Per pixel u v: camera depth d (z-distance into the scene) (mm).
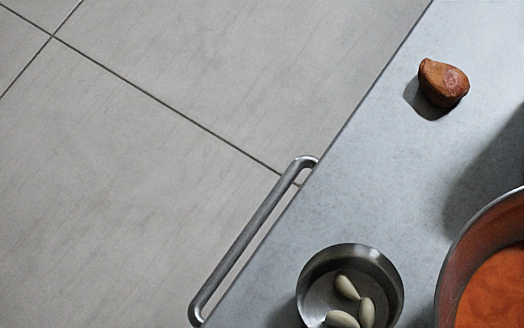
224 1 2040
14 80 1972
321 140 1933
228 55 1996
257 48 2002
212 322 894
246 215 1877
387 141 958
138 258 1845
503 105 973
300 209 933
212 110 1953
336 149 954
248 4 2038
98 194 1889
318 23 2024
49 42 2003
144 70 1982
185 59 1992
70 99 1959
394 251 919
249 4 2038
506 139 960
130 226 1867
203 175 1905
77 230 1863
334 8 2037
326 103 1961
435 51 993
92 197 1886
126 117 1946
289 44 2006
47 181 1897
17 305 1810
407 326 894
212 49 2000
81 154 1917
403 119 966
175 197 1888
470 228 841
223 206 1883
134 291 1822
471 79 983
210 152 1921
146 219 1872
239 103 1959
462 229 836
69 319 1802
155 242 1856
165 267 1839
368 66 1990
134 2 2038
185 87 1970
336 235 924
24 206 1878
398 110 970
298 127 1942
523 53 994
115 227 1866
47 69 1982
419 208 934
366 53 2001
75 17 2024
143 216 1874
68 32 2012
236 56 1995
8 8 2031
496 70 987
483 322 864
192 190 1894
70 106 1953
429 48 994
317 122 1946
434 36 999
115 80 1974
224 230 1866
